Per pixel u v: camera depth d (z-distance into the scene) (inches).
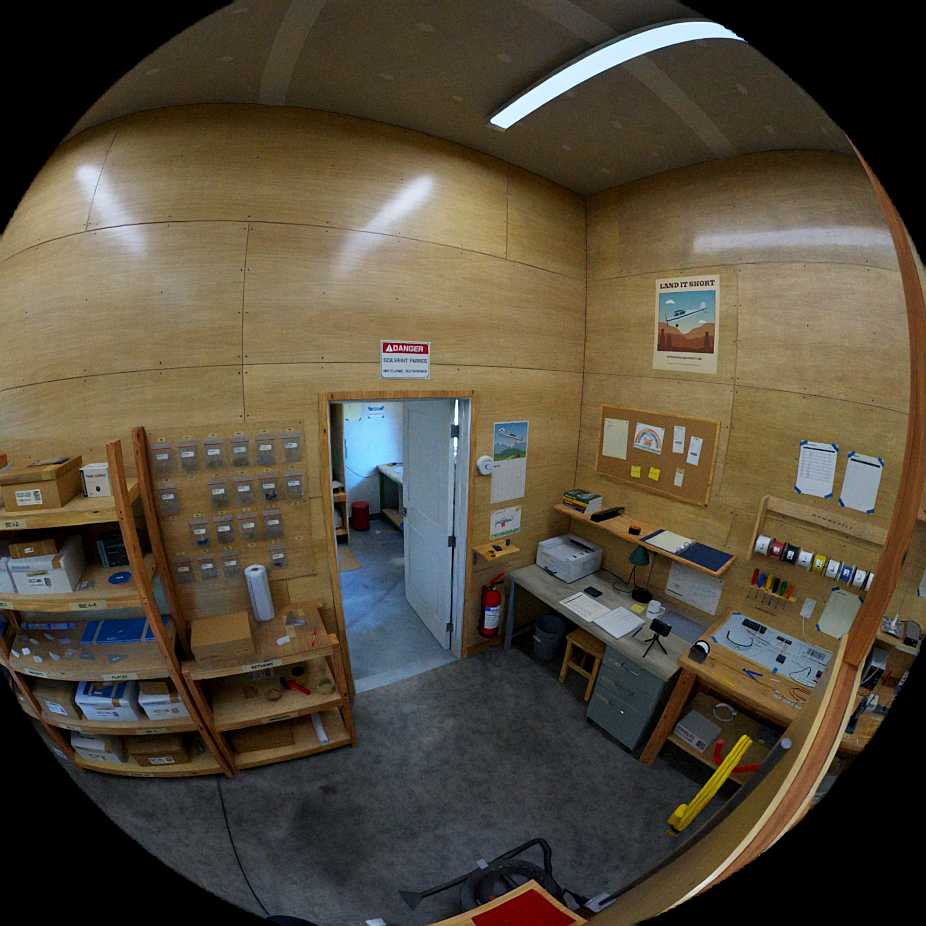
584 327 107.33
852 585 46.84
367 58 42.39
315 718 74.00
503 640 116.51
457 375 88.11
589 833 49.30
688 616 80.90
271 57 36.56
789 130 36.41
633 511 98.94
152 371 54.55
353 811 55.38
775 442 63.75
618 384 99.93
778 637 57.95
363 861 43.34
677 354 82.81
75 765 31.21
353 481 208.10
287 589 76.56
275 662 59.71
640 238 85.70
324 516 77.61
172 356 56.08
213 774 55.68
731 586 73.33
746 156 53.74
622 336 96.60
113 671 42.09
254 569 69.43
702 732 58.85
